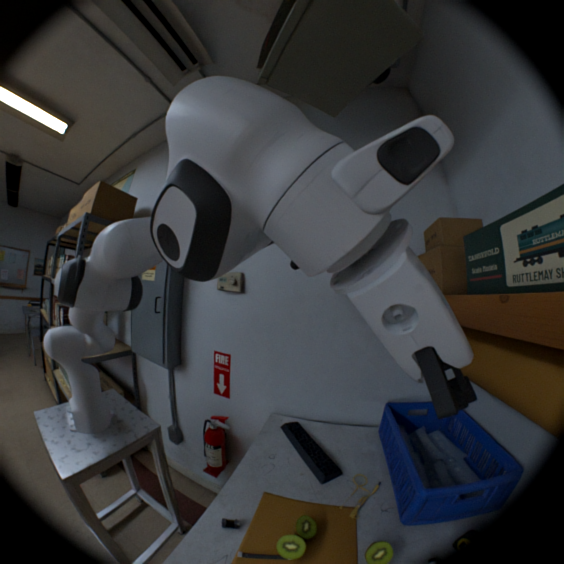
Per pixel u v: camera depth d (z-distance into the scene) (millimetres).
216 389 818
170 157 121
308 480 334
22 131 590
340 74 378
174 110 96
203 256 128
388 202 75
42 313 1162
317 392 664
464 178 452
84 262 277
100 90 641
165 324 841
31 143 762
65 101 588
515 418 157
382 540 118
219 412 798
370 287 92
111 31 313
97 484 471
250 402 752
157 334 840
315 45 296
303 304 736
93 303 291
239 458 724
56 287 232
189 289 944
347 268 134
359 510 212
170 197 111
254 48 590
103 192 865
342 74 377
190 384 876
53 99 520
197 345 886
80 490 160
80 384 360
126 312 1148
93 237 1238
